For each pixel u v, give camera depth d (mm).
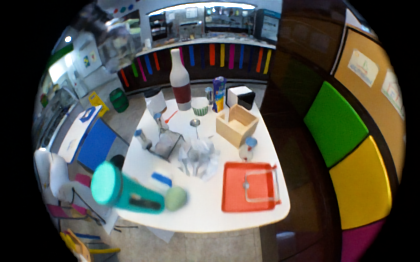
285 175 646
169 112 526
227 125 366
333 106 465
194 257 590
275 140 817
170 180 314
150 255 528
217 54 1567
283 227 445
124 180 143
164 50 1384
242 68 1786
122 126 1490
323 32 257
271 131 871
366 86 200
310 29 275
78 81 2288
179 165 364
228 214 274
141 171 341
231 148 408
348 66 285
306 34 307
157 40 2404
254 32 2617
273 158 381
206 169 352
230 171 350
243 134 348
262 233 630
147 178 328
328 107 510
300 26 282
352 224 181
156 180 310
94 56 1951
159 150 349
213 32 2656
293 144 794
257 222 254
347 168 358
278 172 348
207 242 693
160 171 316
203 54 1544
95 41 1466
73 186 134
